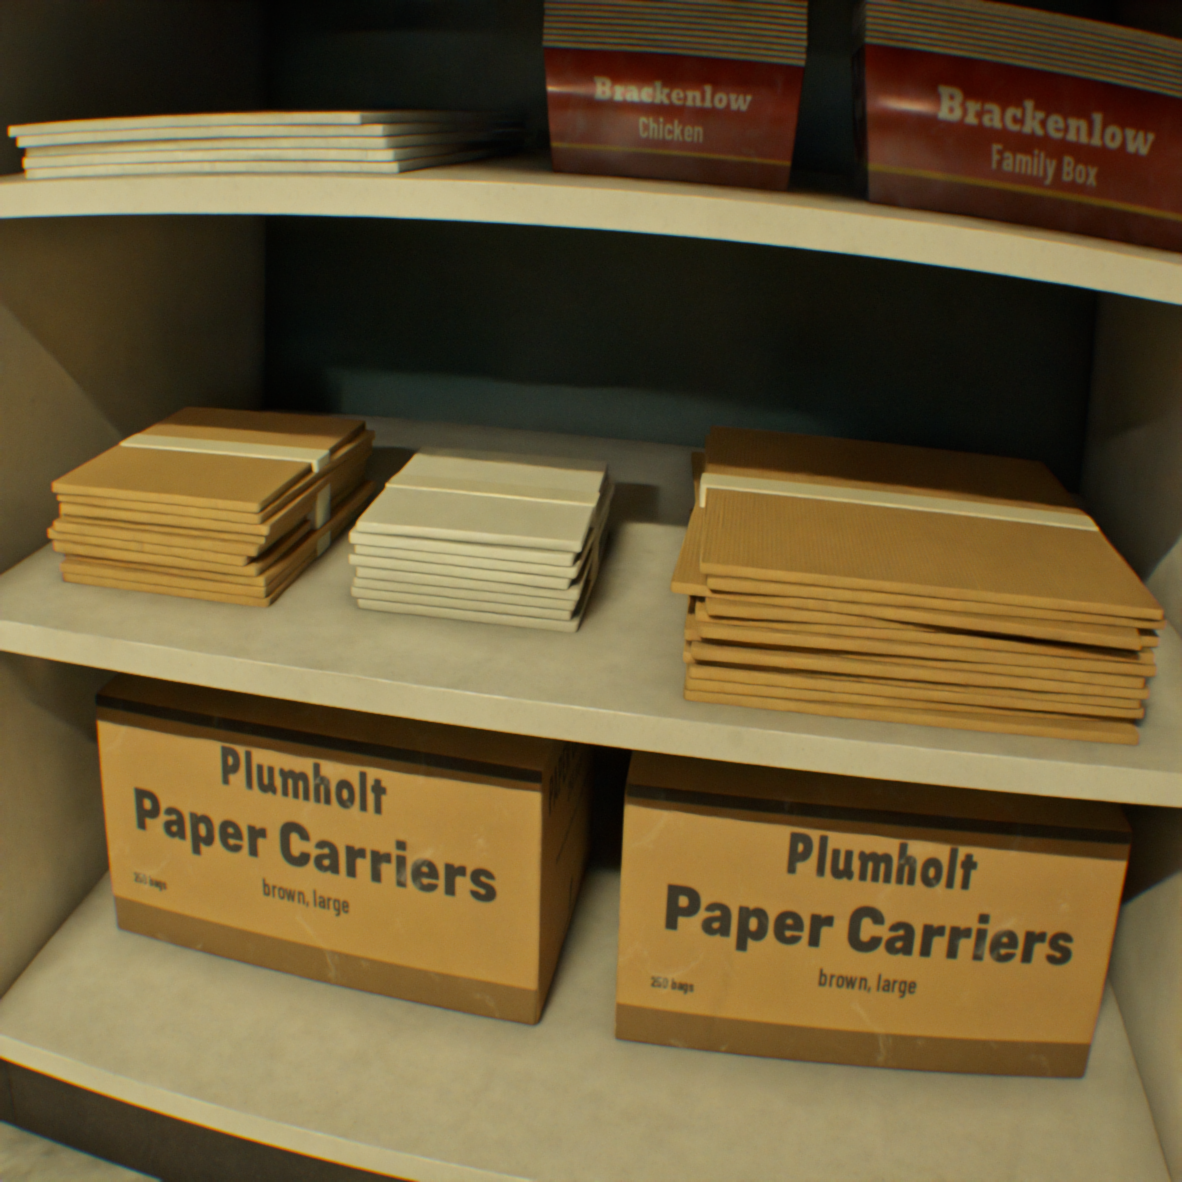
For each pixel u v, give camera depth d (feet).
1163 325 3.265
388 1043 2.999
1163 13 3.233
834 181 3.480
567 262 4.301
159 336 3.670
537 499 3.017
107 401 3.379
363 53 4.230
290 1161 2.926
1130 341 3.608
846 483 3.047
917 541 2.662
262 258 4.420
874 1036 2.981
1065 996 2.898
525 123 4.212
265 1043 2.943
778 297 4.224
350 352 4.485
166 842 3.164
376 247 4.384
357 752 3.006
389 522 2.802
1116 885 2.818
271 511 2.811
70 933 3.226
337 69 4.255
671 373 4.337
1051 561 2.604
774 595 2.444
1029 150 2.454
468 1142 2.716
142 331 3.555
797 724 2.447
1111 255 2.118
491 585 2.785
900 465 3.252
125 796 3.160
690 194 2.250
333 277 4.431
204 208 2.344
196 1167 2.987
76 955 3.143
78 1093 3.002
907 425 4.256
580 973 3.324
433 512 2.887
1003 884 2.848
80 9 2.967
